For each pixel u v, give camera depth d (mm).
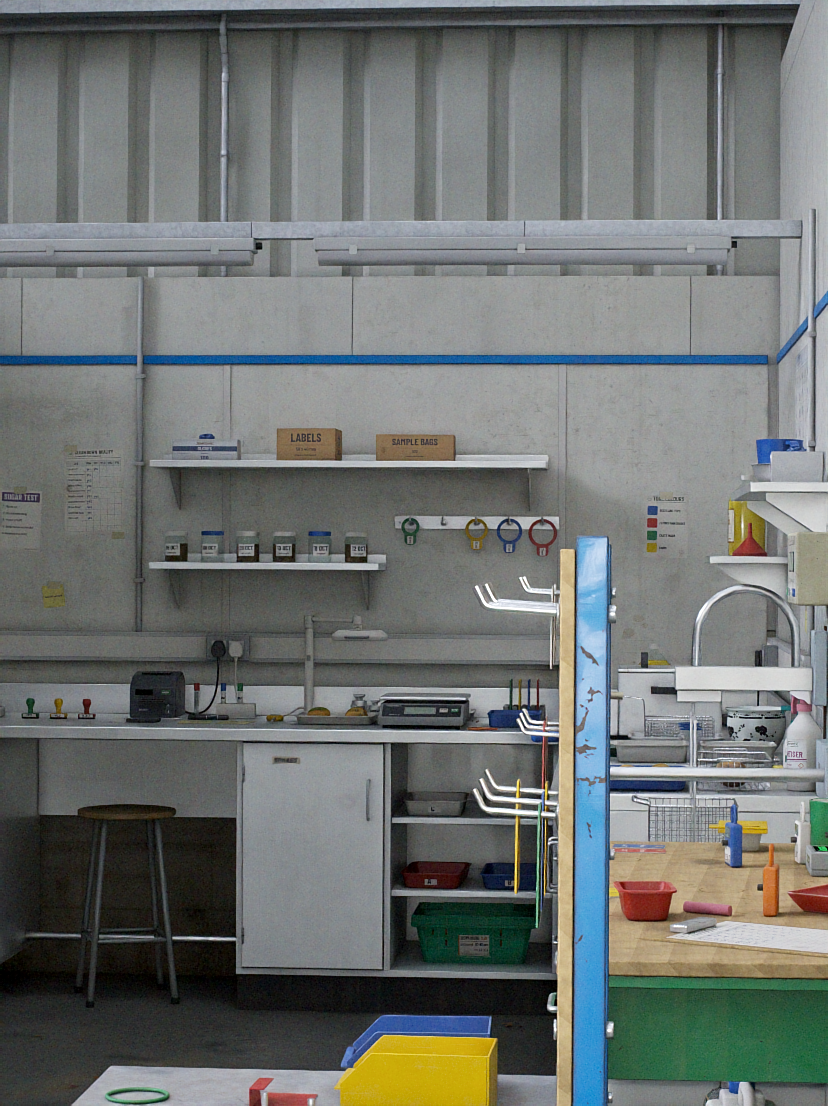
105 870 8534
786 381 7942
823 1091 5670
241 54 8567
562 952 1889
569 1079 1889
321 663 8473
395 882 7984
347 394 8469
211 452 8330
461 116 8508
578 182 8505
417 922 7922
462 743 7741
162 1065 6994
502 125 8525
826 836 4659
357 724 7983
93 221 8605
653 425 8389
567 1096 1889
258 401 8493
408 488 8452
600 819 1887
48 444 8548
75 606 8539
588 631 1889
